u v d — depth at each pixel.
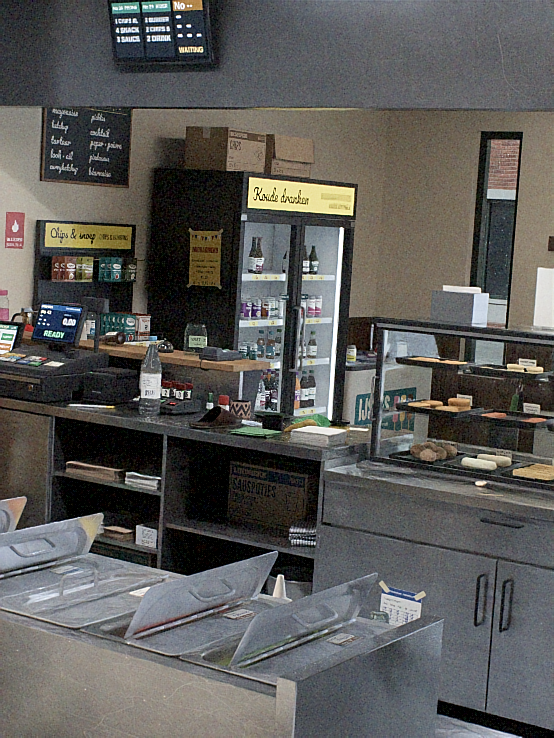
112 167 7.594
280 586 2.268
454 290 5.308
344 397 8.753
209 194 7.641
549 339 4.901
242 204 7.529
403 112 9.933
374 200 9.975
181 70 5.707
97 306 6.213
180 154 8.092
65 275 7.154
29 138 7.070
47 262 7.220
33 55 6.154
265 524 5.667
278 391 8.158
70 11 6.021
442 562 4.877
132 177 7.762
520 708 4.741
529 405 5.420
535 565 4.719
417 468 5.232
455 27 5.016
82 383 6.121
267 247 8.758
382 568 5.013
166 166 7.998
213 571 2.024
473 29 4.977
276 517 5.631
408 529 4.966
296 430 5.272
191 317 7.755
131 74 5.853
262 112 8.721
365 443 5.386
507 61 4.912
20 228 7.084
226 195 7.578
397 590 4.982
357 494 5.076
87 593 2.173
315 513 5.608
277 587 2.269
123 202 7.723
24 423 5.960
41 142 7.144
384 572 5.010
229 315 7.613
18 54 6.203
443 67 5.051
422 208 9.890
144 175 7.846
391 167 10.011
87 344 6.446
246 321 7.844
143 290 7.949
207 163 7.733
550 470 5.239
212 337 7.682
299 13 5.378
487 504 4.771
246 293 8.624
